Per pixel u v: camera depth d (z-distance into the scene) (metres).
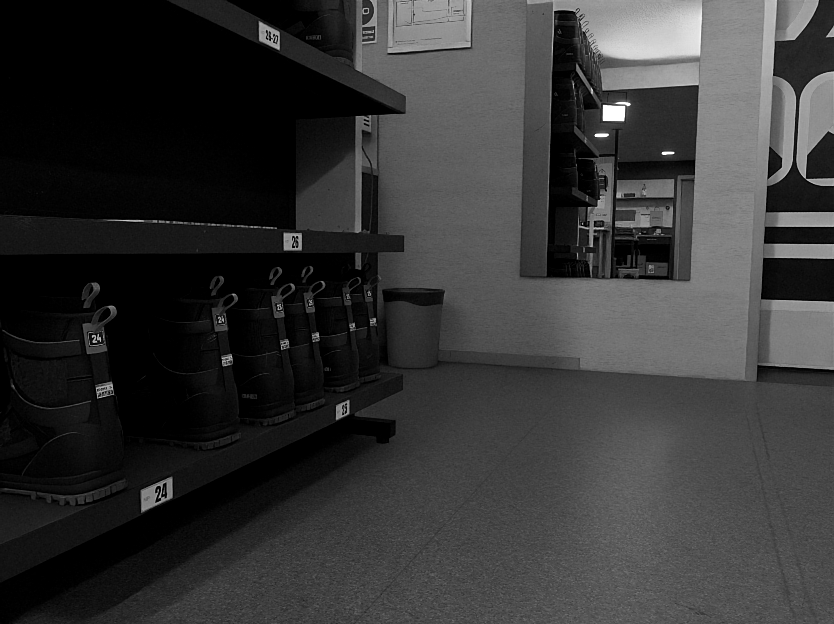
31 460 0.996
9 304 0.994
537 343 3.357
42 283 1.295
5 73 1.209
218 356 1.261
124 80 1.458
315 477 1.725
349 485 1.670
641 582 1.201
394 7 3.451
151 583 1.177
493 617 1.081
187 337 1.244
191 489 1.179
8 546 0.862
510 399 2.640
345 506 1.535
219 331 1.266
